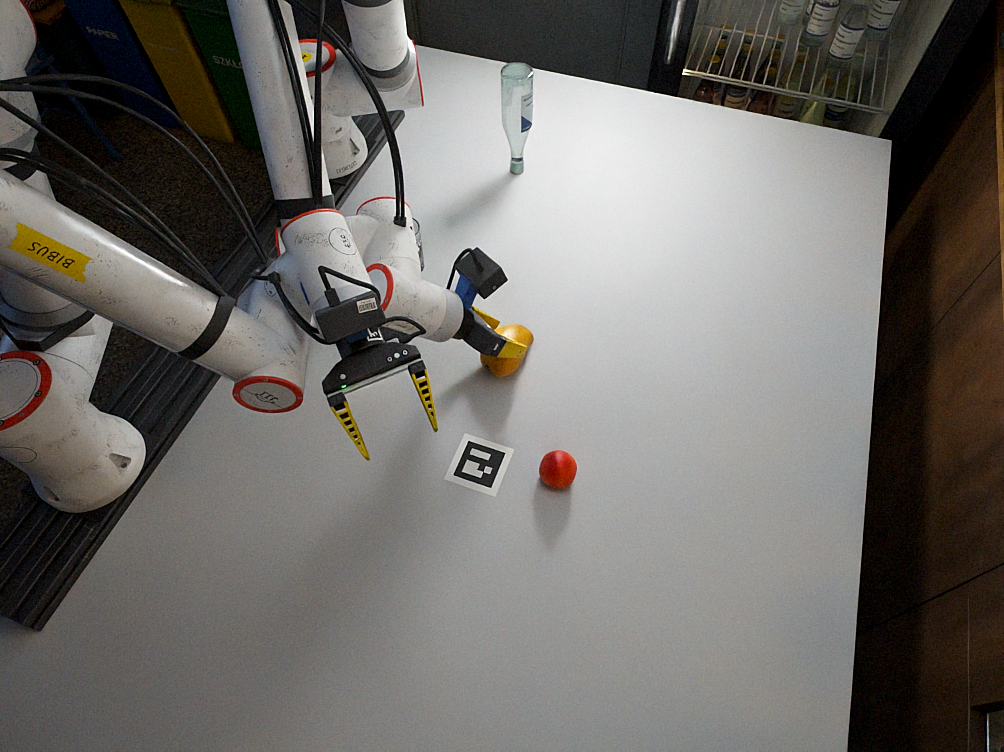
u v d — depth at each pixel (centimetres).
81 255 60.1
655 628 88.7
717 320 116.8
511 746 81.4
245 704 84.3
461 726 82.6
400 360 76.3
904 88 154.0
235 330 72.3
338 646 87.9
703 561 93.5
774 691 84.3
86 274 60.8
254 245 81.9
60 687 85.6
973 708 82.0
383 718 83.2
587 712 83.3
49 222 58.1
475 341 98.9
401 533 96.3
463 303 96.9
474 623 89.3
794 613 89.5
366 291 77.0
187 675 86.2
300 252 76.8
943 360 120.2
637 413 106.7
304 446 104.2
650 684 85.0
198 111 272.9
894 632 107.1
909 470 120.2
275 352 76.3
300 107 83.0
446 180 137.6
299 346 79.7
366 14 95.2
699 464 101.7
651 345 114.0
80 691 85.3
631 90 153.6
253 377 74.7
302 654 87.5
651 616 89.5
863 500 98.2
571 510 97.9
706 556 93.9
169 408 104.5
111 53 263.3
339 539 95.9
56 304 83.4
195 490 100.4
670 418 106.2
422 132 146.2
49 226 58.1
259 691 85.1
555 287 121.4
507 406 107.8
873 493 133.5
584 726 82.5
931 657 94.2
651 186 135.8
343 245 77.6
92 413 89.3
